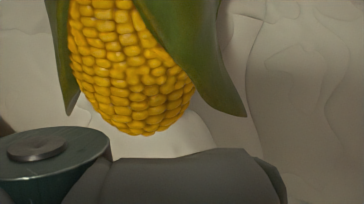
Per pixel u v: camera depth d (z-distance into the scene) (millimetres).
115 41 269
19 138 101
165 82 280
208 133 343
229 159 89
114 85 279
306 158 342
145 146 349
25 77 342
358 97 328
